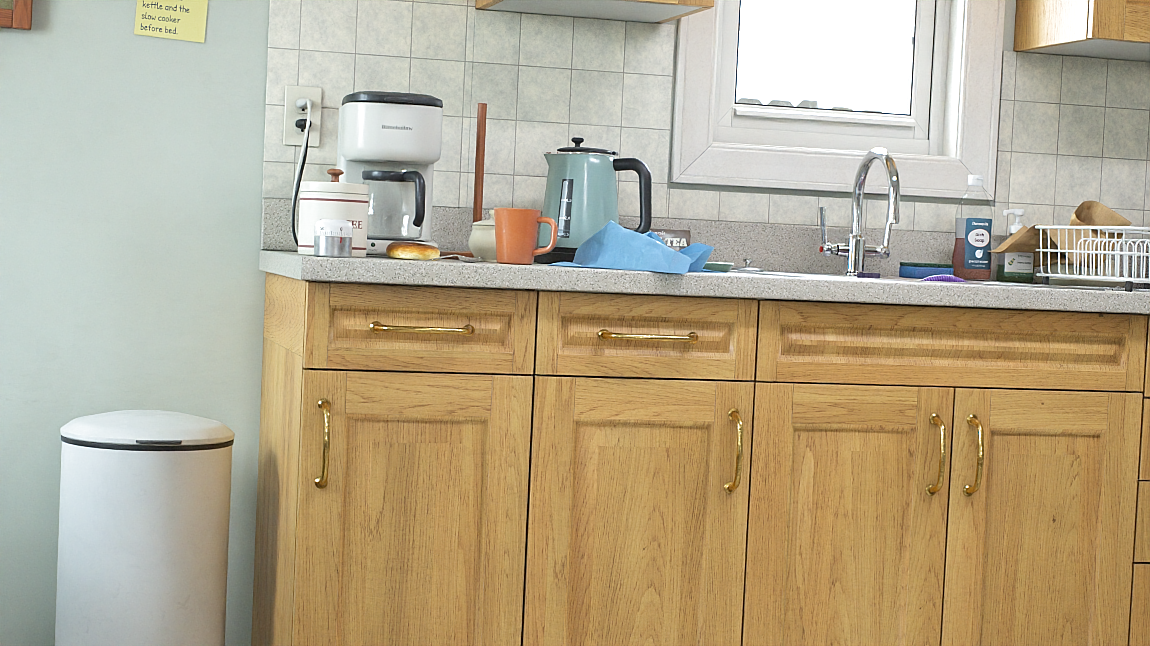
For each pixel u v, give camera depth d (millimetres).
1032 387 3550
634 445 3359
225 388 3768
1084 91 4205
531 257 3404
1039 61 4173
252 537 3798
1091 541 3609
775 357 3416
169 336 3734
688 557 3399
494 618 3309
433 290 3250
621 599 3368
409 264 3203
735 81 4085
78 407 3697
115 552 3332
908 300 3440
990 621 3561
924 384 3494
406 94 3469
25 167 3647
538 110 3891
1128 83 4231
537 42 3882
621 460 3354
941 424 3470
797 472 3447
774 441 3424
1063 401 3569
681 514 3388
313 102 3767
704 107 3977
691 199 3985
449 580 3286
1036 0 4071
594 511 3347
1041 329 3549
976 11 4123
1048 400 3560
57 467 3694
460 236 3851
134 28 3683
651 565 3379
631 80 3938
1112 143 4230
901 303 3439
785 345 3427
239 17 3735
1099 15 3856
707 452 3399
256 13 3743
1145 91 4243
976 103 4135
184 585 3369
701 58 3969
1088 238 3890
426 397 3257
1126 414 3604
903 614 3511
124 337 3712
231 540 3787
